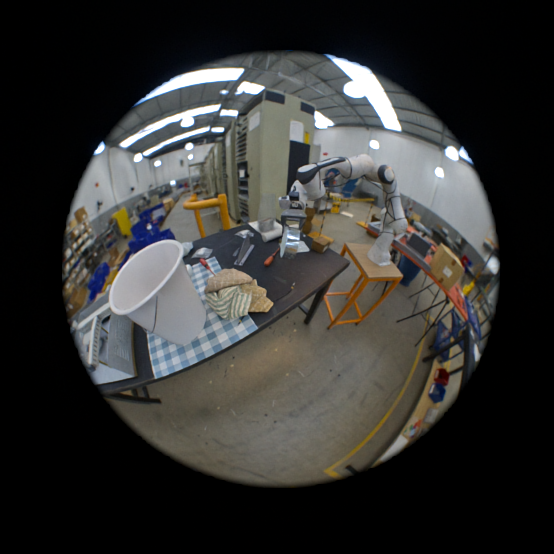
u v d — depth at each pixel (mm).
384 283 1745
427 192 3942
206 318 410
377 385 704
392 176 371
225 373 850
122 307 165
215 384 754
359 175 455
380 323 1234
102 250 2155
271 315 445
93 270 1249
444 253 567
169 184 11887
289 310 492
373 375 797
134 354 216
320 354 1032
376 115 2730
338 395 716
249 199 1700
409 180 4747
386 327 1183
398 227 537
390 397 549
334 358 993
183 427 307
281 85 2319
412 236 921
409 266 1517
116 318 203
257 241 811
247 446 329
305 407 662
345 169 437
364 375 819
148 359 233
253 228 954
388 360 877
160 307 201
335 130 6908
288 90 2822
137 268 266
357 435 335
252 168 1307
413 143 2675
